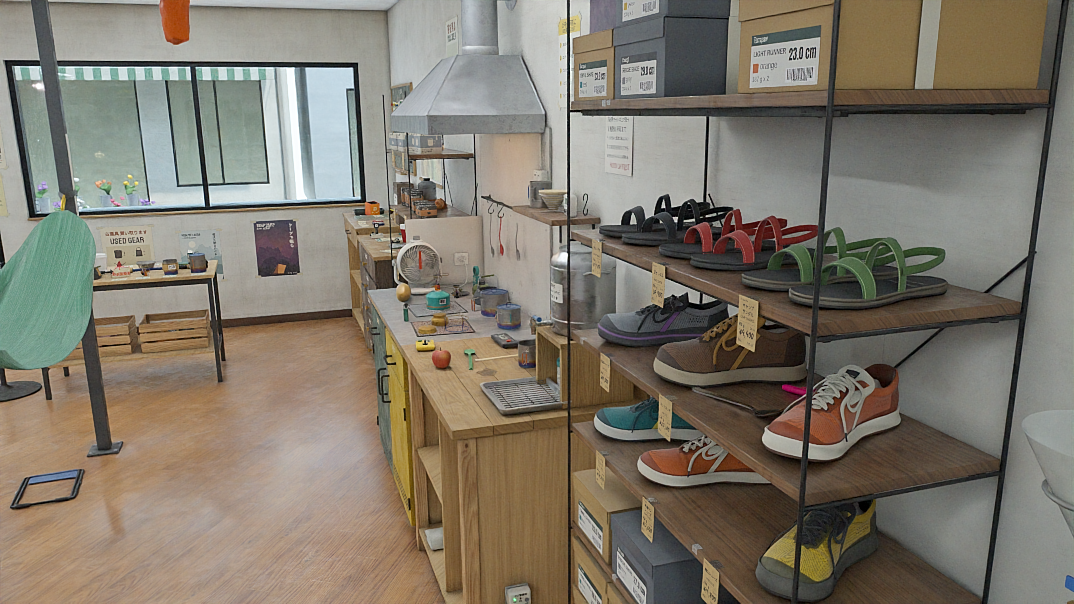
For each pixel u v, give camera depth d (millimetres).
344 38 6447
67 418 4680
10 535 3378
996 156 1189
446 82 3056
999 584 1249
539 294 3288
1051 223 1114
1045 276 1130
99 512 3565
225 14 6145
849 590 1282
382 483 3813
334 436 4375
